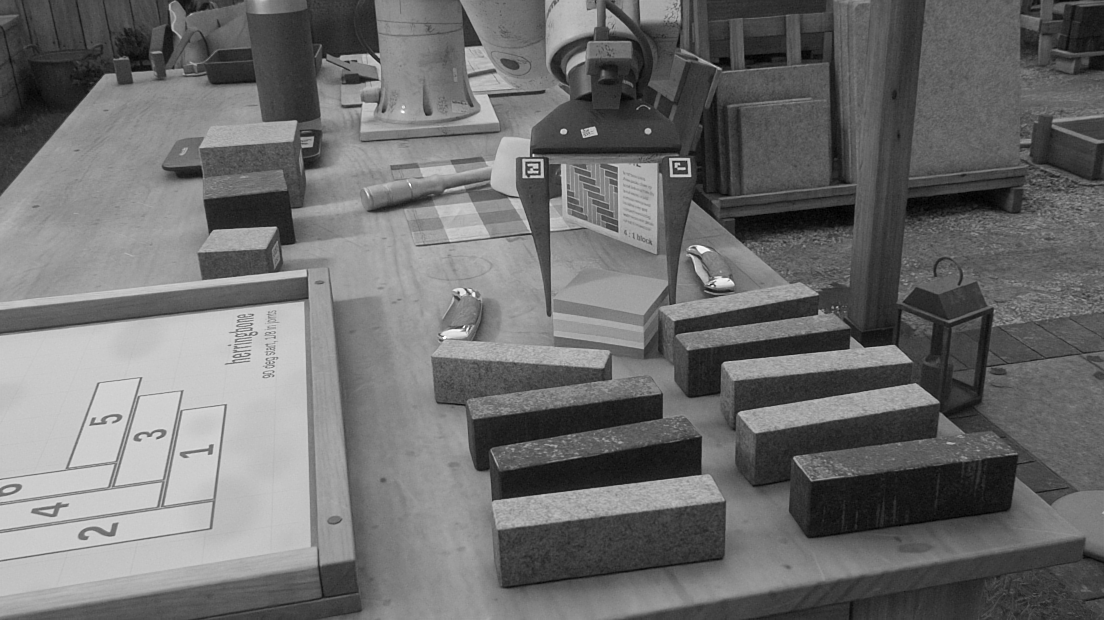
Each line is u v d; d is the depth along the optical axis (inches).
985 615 73.34
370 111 65.75
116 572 24.17
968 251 136.75
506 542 23.40
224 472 27.91
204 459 28.56
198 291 37.71
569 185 45.96
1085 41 228.53
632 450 26.17
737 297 34.44
